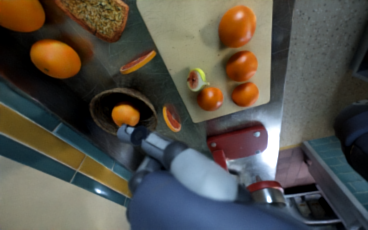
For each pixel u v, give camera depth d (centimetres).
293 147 217.9
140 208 7.5
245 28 25.5
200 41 30.1
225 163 51.4
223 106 42.3
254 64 30.8
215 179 7.2
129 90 34.7
